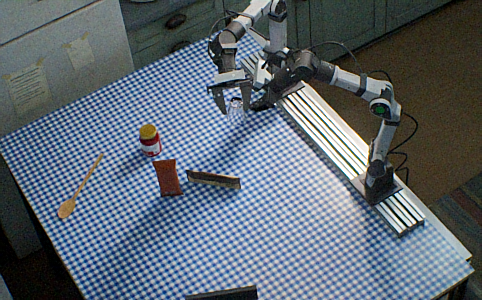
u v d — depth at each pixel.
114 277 2.911
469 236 3.965
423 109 4.473
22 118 3.520
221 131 3.273
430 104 4.490
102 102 3.417
